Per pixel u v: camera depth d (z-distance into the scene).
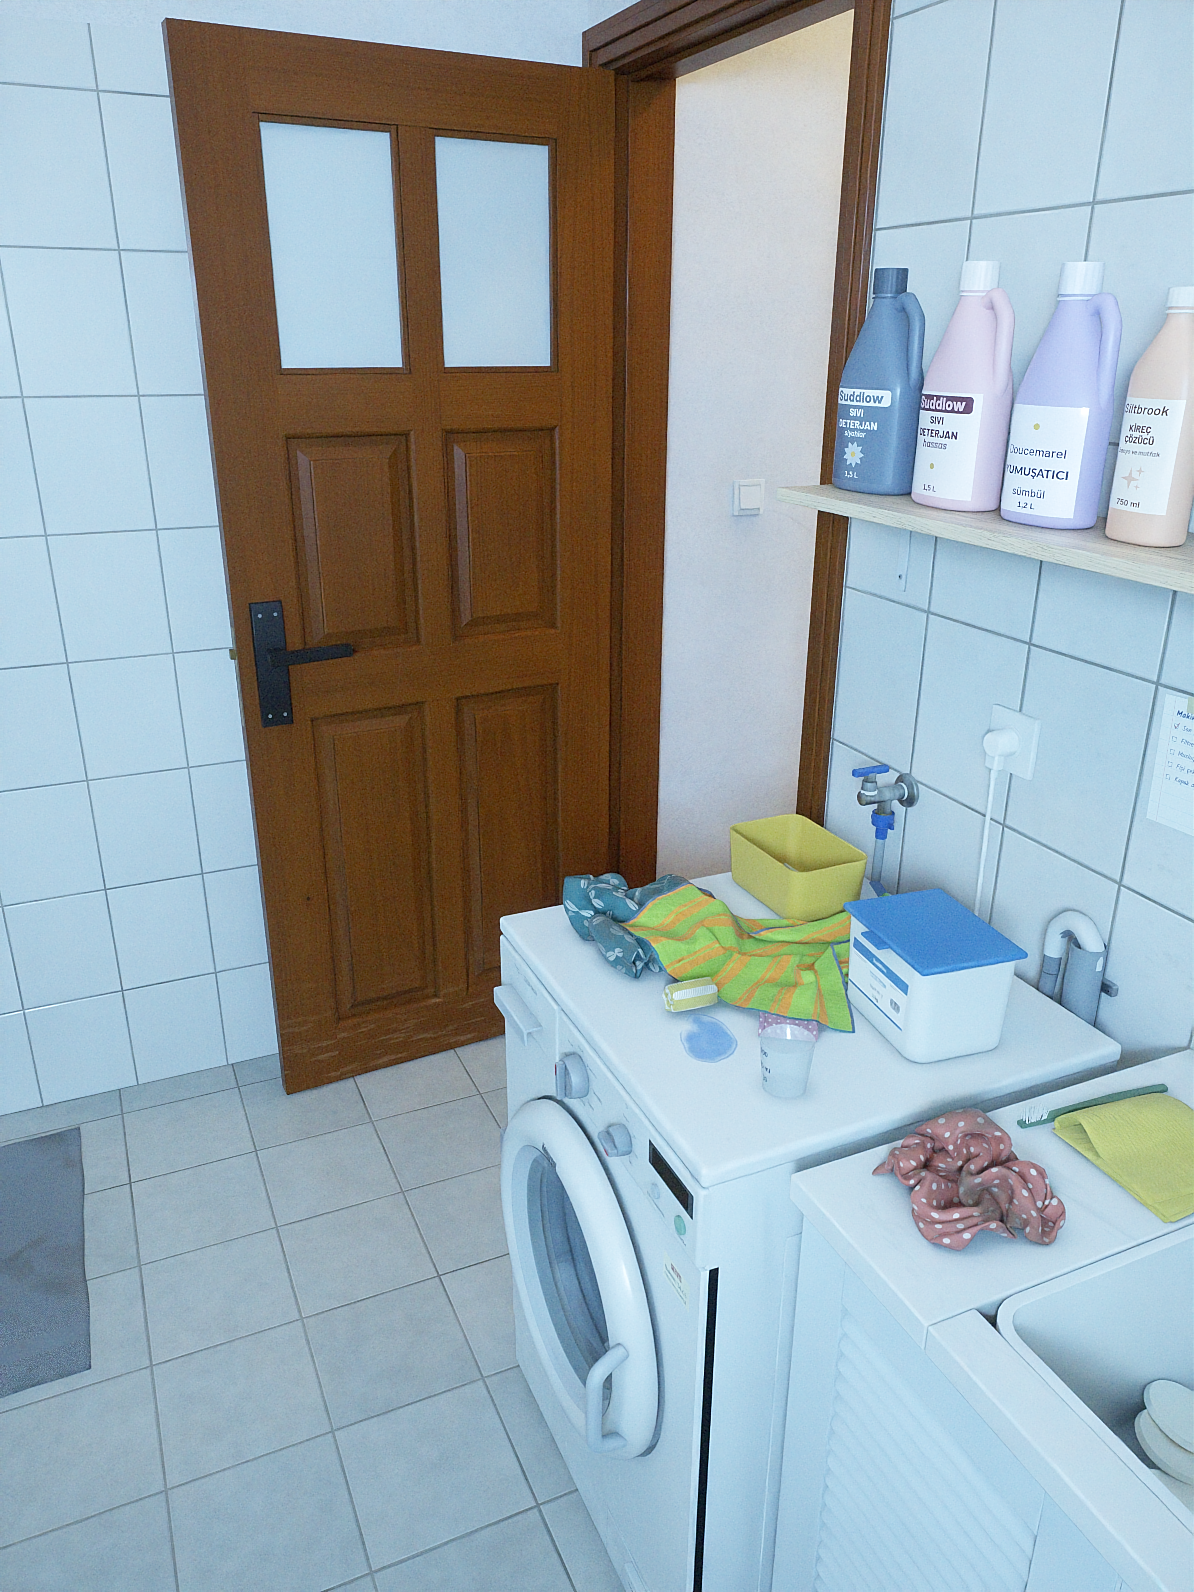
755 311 2.686
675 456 2.727
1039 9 1.337
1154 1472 1.045
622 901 1.593
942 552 1.618
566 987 1.478
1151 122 1.229
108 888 2.528
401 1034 2.757
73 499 2.246
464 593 2.483
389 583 2.387
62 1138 2.525
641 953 1.463
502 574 2.498
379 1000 2.718
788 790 3.200
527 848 2.758
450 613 2.466
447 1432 1.859
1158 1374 1.125
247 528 2.216
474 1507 1.741
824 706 1.905
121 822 2.492
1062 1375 1.053
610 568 2.611
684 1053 1.344
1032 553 1.201
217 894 2.633
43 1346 2.008
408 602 2.435
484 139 2.193
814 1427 1.209
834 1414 1.180
